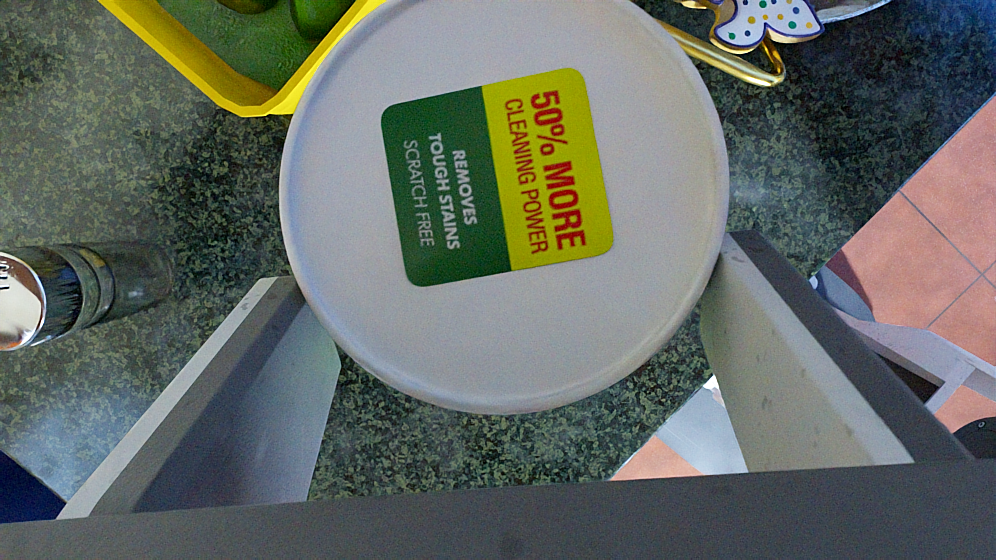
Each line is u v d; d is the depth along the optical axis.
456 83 0.099
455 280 0.097
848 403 0.060
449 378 0.097
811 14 0.419
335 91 0.101
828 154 0.472
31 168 0.459
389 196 0.100
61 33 0.451
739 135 0.469
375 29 0.101
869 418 0.058
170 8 0.448
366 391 0.480
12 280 0.323
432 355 0.098
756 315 0.079
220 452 0.071
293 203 0.101
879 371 0.063
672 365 0.484
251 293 0.101
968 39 0.466
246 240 0.468
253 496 0.078
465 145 0.098
